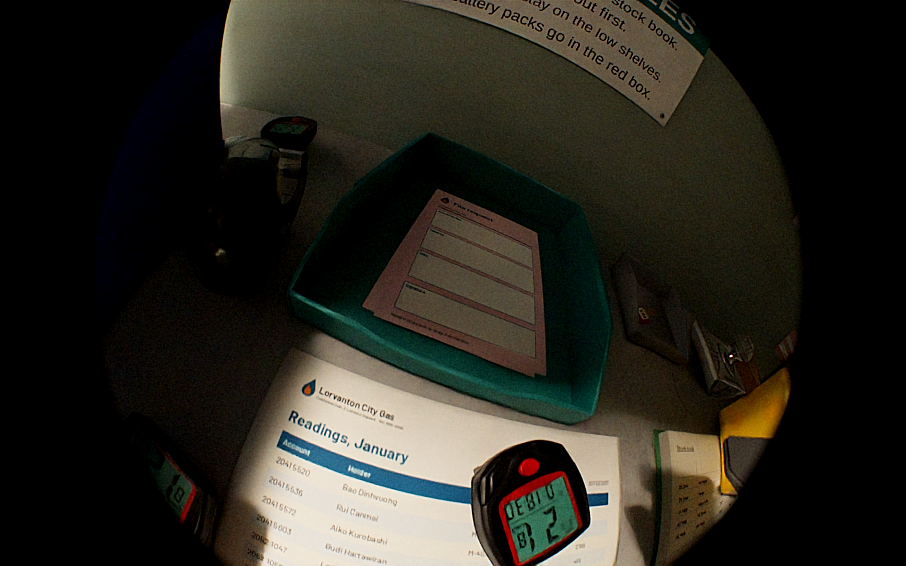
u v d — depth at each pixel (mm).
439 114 254
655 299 269
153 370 72
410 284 154
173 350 84
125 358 64
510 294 177
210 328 100
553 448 95
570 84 198
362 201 151
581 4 135
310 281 126
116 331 67
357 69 230
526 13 158
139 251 83
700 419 173
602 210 278
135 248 79
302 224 165
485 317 157
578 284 190
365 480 88
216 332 101
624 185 249
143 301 86
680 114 172
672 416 164
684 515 90
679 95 157
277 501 69
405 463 99
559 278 214
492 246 205
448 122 258
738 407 141
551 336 168
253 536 54
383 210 193
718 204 212
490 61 203
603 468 120
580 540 88
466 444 112
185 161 97
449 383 124
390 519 80
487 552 65
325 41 207
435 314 146
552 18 154
